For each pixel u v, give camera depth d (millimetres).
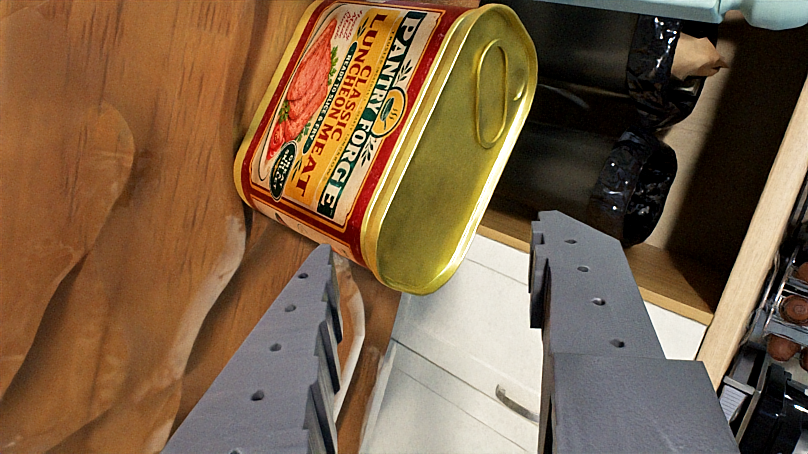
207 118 195
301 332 86
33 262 164
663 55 922
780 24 295
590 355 62
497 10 174
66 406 188
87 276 179
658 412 55
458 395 1080
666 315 839
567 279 92
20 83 147
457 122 177
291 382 76
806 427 900
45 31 148
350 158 174
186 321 216
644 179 1263
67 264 173
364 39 186
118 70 166
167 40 174
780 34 1247
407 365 1161
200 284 216
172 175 191
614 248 101
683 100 1173
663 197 1242
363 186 167
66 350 181
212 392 75
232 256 224
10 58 143
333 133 181
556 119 1592
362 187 168
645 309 83
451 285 1096
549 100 1605
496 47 181
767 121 1265
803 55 1220
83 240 174
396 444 1188
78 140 163
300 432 68
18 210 157
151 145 182
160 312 205
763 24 301
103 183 173
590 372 60
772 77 1258
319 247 110
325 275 101
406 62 172
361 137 174
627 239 1094
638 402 56
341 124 180
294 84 199
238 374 78
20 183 155
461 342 1081
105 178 173
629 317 82
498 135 198
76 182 167
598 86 1068
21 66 146
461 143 183
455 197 192
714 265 1336
